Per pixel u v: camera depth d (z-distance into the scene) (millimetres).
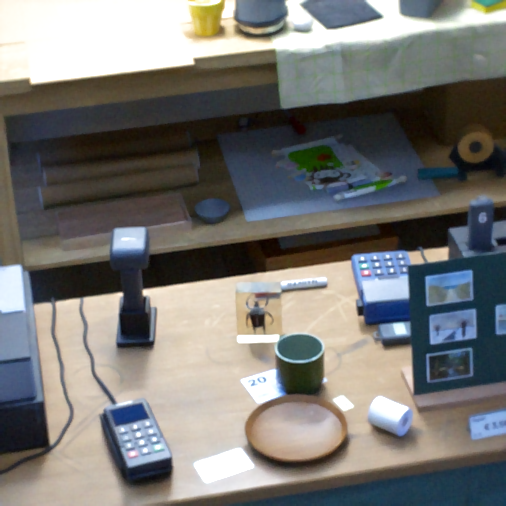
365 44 3851
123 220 4257
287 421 2523
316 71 3866
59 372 2672
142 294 2710
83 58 3813
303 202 4306
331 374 2634
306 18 3876
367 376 2625
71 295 4495
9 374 2419
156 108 4763
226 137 4645
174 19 3986
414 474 2444
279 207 4289
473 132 4279
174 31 3925
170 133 4682
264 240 4460
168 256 4649
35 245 4177
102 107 4726
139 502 2382
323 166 4447
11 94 3806
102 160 4441
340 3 4014
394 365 2647
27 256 4132
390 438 2485
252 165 4495
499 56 3952
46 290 4523
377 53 3871
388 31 3874
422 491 2474
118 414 2490
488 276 2499
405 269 2830
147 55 3811
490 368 2560
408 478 2453
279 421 2524
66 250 4145
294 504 2437
